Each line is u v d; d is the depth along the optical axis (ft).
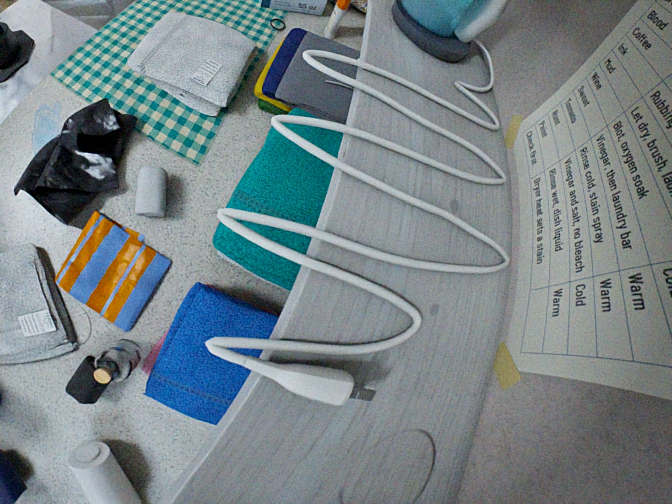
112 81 1.490
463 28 0.774
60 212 0.891
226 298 0.744
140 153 1.247
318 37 1.668
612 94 0.209
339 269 0.374
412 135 0.582
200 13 1.964
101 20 4.775
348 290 0.361
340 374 0.228
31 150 1.155
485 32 0.896
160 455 0.348
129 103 1.412
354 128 0.560
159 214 1.012
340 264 0.392
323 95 1.375
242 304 0.736
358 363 0.270
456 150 0.562
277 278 0.769
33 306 0.660
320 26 2.042
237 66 1.461
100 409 0.461
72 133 1.036
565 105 0.370
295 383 0.222
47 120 1.278
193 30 1.600
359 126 0.585
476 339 0.250
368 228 0.436
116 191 1.112
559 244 0.237
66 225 0.925
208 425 0.489
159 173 1.078
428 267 0.367
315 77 1.451
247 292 0.904
